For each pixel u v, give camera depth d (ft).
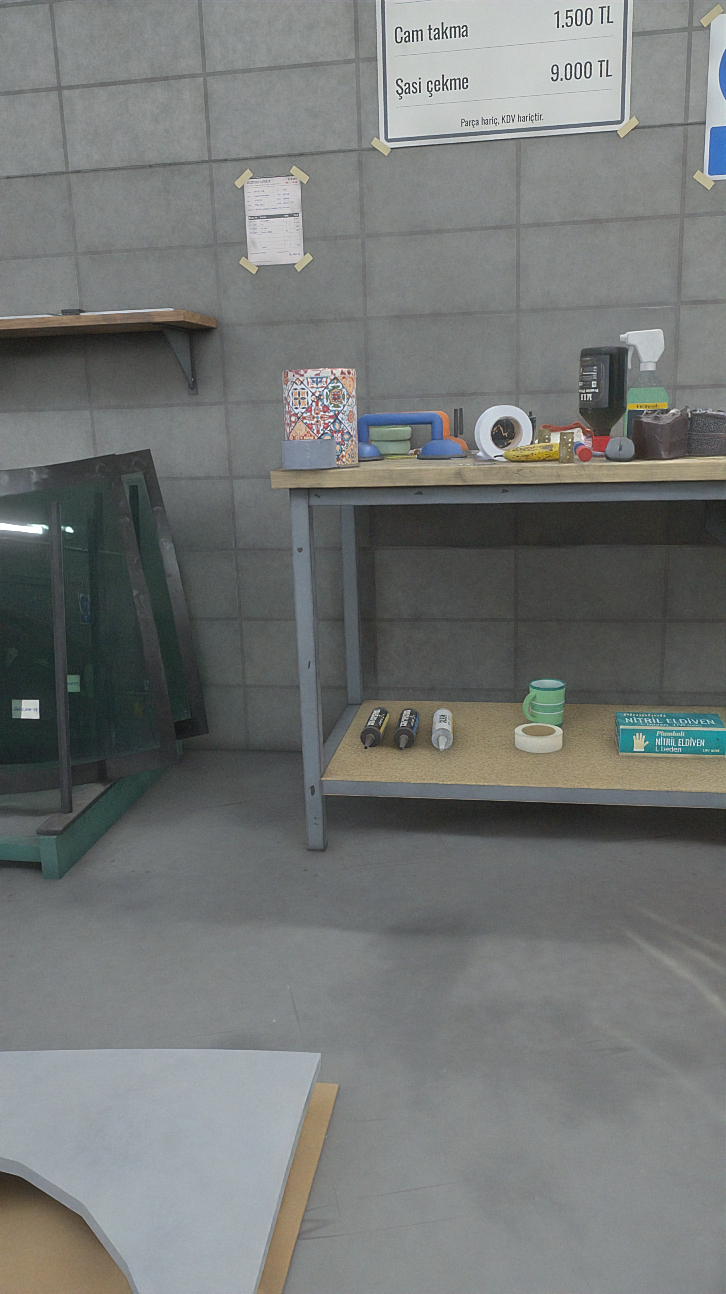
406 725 7.626
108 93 8.079
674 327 7.811
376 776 7.038
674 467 6.020
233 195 8.116
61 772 7.056
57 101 8.162
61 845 6.905
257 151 8.000
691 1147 4.254
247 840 7.415
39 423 8.889
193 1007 5.368
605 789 6.711
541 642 8.626
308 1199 4.045
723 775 6.843
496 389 8.155
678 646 8.436
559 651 8.620
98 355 8.642
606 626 8.496
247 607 8.999
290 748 9.281
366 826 7.590
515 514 8.386
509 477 6.199
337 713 9.113
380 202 7.941
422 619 8.753
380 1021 5.193
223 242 8.224
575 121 7.556
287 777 8.645
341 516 8.341
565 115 7.557
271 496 8.701
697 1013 5.170
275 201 8.066
